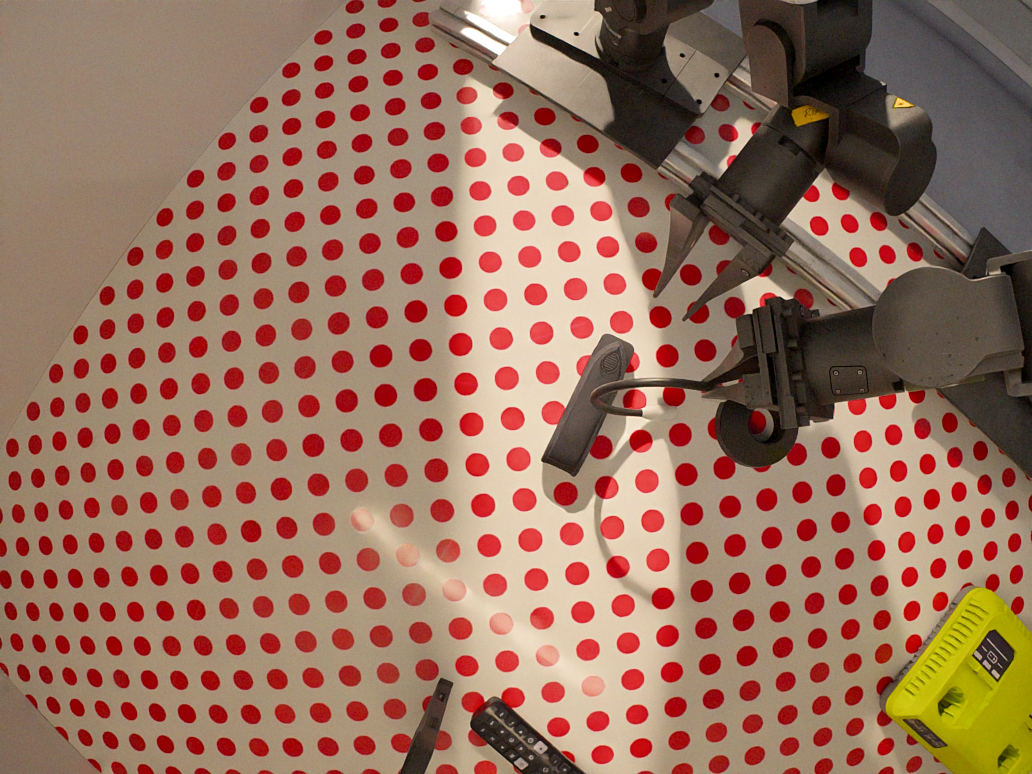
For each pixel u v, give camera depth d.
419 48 0.595
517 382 0.554
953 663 0.477
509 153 0.580
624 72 0.541
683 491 0.543
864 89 0.332
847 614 0.528
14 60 0.323
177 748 0.510
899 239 0.571
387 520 0.540
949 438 0.547
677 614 0.529
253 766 0.510
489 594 0.532
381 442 0.548
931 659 0.497
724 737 0.515
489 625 0.529
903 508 0.539
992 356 0.248
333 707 0.519
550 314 0.561
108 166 0.477
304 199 0.575
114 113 0.444
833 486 0.542
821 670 0.521
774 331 0.340
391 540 0.538
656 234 0.570
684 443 0.548
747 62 0.561
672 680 0.522
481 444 0.548
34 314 0.498
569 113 0.582
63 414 0.550
